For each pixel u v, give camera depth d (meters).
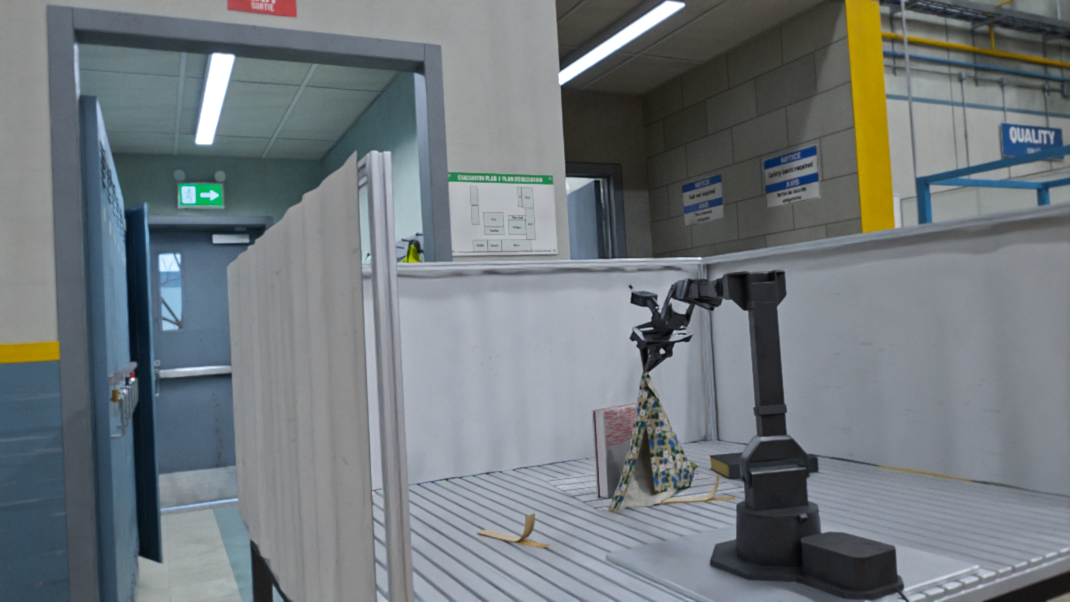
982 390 1.673
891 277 1.859
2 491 1.993
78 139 2.136
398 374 0.734
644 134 4.854
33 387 2.035
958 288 1.706
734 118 4.107
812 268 2.078
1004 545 1.236
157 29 2.208
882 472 1.824
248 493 1.554
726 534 1.359
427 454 2.037
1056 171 7.418
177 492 5.789
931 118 9.331
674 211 4.612
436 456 2.051
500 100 2.671
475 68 2.637
